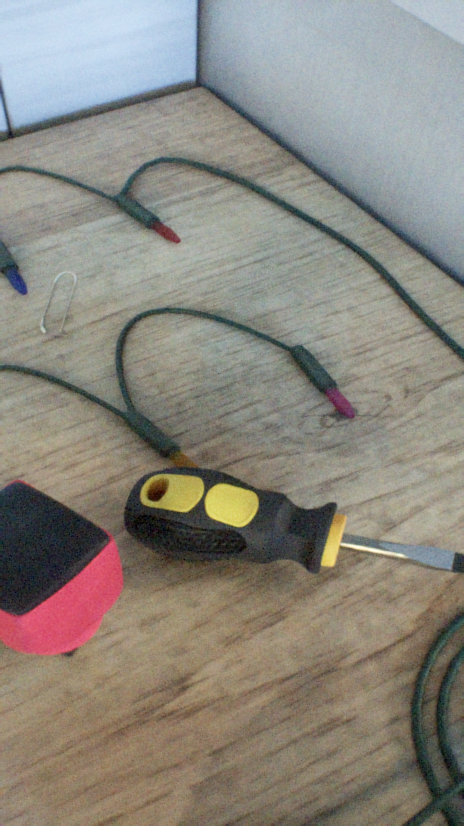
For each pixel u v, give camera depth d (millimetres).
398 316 404
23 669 301
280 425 365
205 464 353
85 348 388
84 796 277
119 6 456
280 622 313
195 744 287
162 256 424
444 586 323
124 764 283
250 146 478
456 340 396
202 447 358
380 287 415
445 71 365
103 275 416
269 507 304
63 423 364
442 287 416
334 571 326
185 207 446
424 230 431
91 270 418
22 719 291
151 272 418
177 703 295
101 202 447
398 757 286
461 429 366
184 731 290
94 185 455
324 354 389
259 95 484
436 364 387
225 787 280
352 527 337
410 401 374
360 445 360
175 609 315
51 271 417
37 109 485
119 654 305
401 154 415
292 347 384
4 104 476
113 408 363
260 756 286
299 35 429
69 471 350
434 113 383
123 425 364
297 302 408
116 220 439
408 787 281
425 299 411
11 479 347
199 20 493
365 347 392
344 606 318
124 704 295
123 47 478
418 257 428
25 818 273
